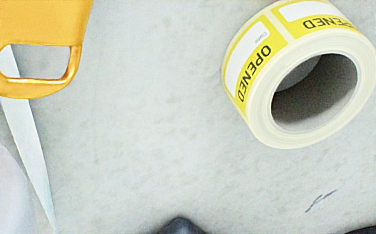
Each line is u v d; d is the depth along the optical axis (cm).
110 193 35.1
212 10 30.8
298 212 41.6
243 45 31.4
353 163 40.7
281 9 31.3
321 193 41.3
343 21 31.2
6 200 17.6
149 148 34.3
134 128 33.2
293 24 30.6
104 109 31.9
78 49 26.9
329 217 43.0
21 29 25.2
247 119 31.5
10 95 25.9
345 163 40.5
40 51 28.9
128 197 35.8
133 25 29.8
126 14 29.3
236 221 40.0
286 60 30.1
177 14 30.3
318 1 32.0
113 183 34.8
